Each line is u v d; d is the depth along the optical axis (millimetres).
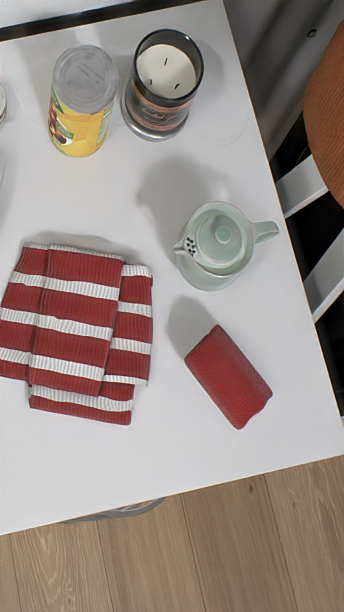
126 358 811
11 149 904
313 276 942
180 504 1872
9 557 1840
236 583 1819
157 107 839
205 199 884
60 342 813
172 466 800
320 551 1838
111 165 897
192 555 1838
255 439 807
